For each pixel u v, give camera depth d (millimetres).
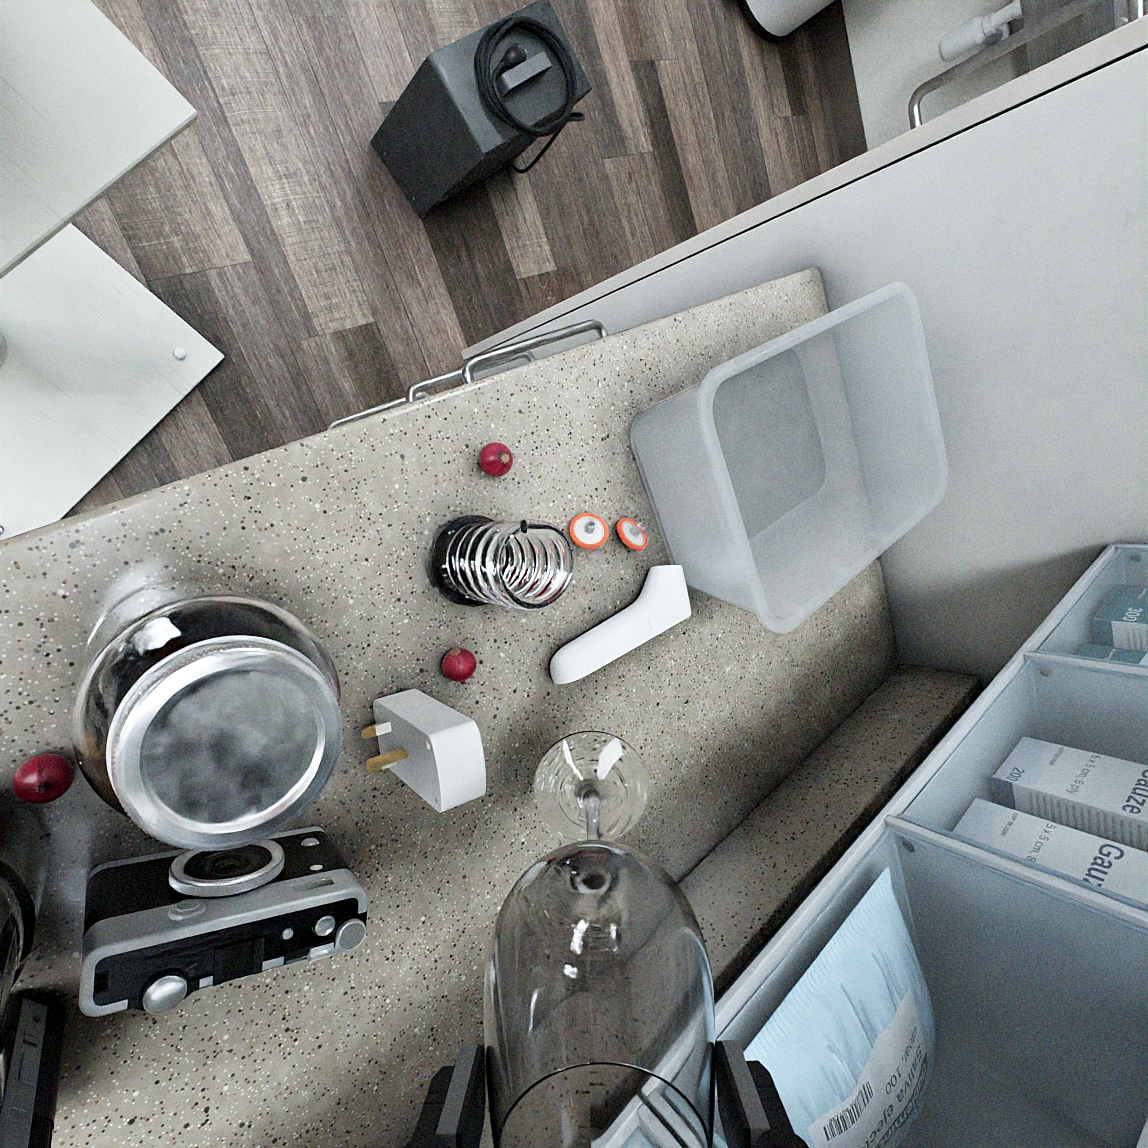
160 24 1094
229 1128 398
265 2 1180
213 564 377
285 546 398
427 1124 173
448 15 1376
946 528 702
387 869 446
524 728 503
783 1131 161
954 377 632
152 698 212
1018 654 482
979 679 741
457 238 1414
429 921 466
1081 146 494
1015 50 1709
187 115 450
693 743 610
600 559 536
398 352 1353
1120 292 513
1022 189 532
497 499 479
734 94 1868
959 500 679
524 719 503
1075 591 534
